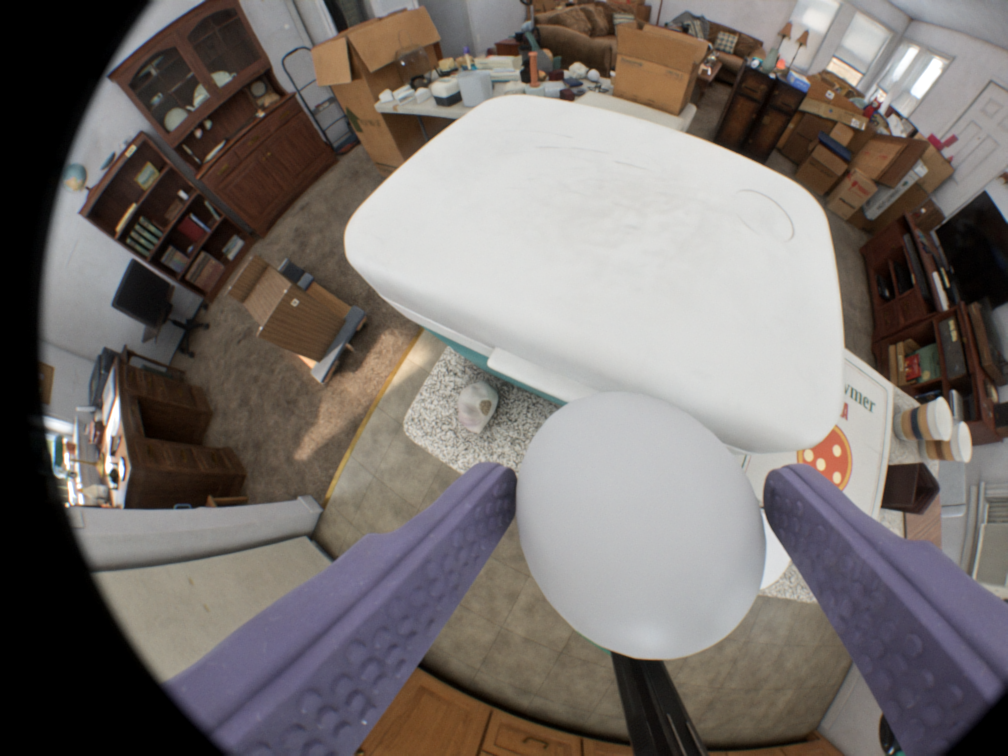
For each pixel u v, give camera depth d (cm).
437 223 13.6
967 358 73.0
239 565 40.3
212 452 76.2
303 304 92.1
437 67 134.2
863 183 169.2
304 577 60.3
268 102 107.4
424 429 35.5
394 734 29.2
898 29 132.1
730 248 14.3
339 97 113.5
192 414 82.8
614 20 245.5
